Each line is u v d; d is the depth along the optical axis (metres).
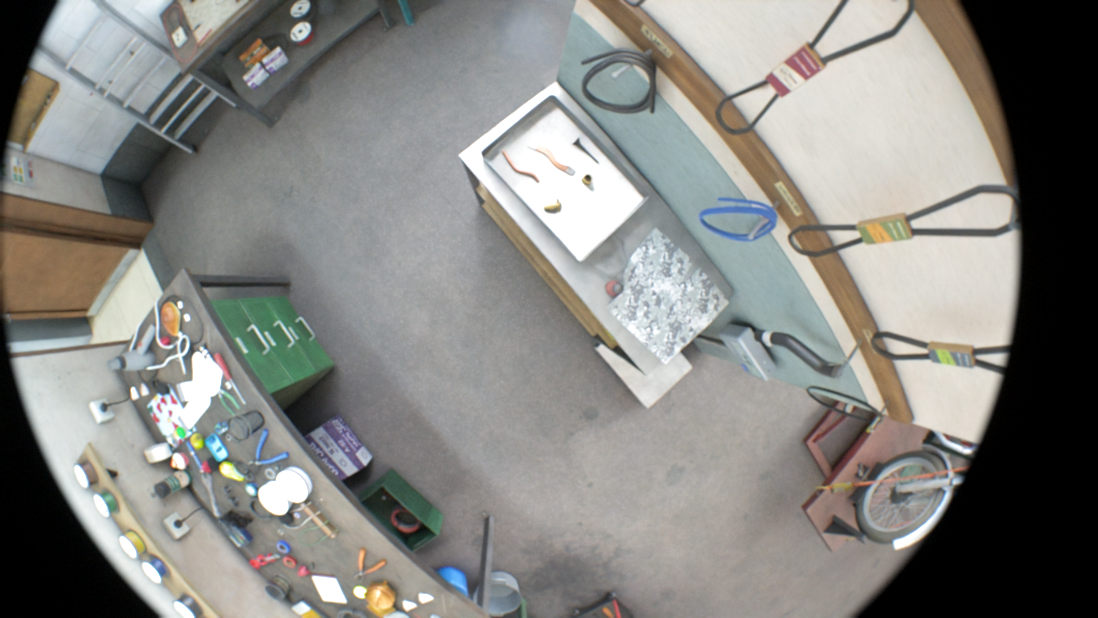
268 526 1.149
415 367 2.050
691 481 1.988
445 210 2.120
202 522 1.098
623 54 0.736
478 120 2.161
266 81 1.941
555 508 1.980
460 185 2.131
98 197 1.644
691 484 1.986
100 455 0.858
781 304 1.001
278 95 2.182
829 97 0.471
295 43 1.956
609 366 2.051
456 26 2.214
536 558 1.948
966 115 0.259
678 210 1.215
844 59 0.401
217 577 0.936
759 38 0.518
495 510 1.979
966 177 0.301
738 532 1.946
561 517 1.974
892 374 0.635
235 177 2.138
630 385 1.964
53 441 0.678
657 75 0.831
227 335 1.271
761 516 1.954
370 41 2.208
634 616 1.807
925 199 0.393
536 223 1.247
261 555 1.128
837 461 1.977
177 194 2.131
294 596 1.116
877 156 0.447
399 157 2.144
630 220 1.248
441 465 2.003
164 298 1.223
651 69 0.742
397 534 1.913
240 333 1.412
